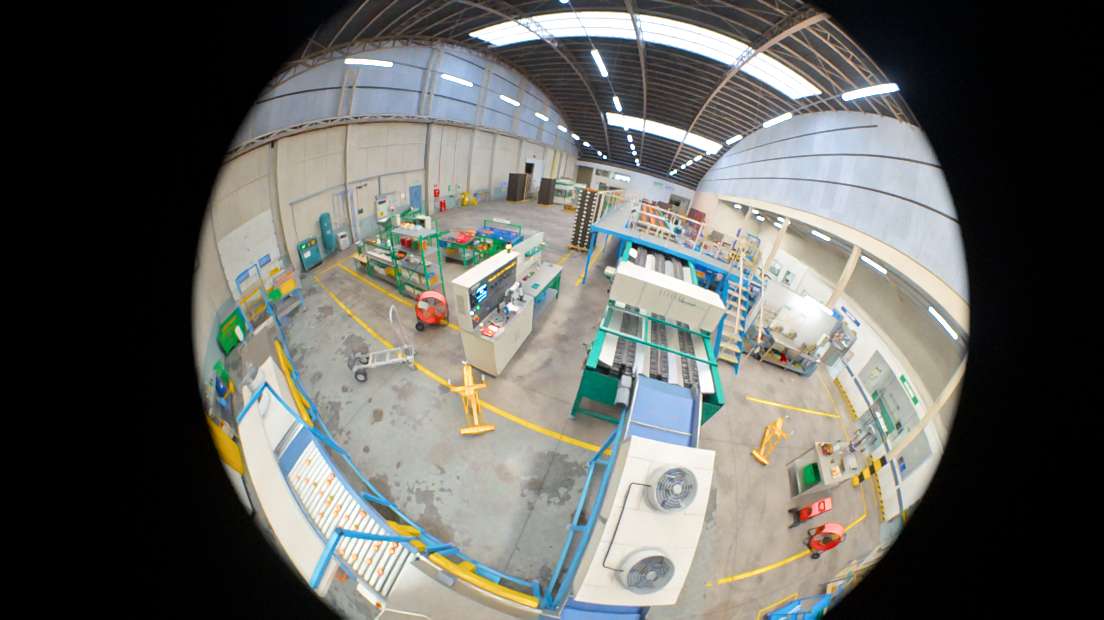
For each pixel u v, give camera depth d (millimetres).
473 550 1264
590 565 768
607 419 2912
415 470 1824
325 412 1687
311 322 2774
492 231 5960
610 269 5290
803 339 4626
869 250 2674
